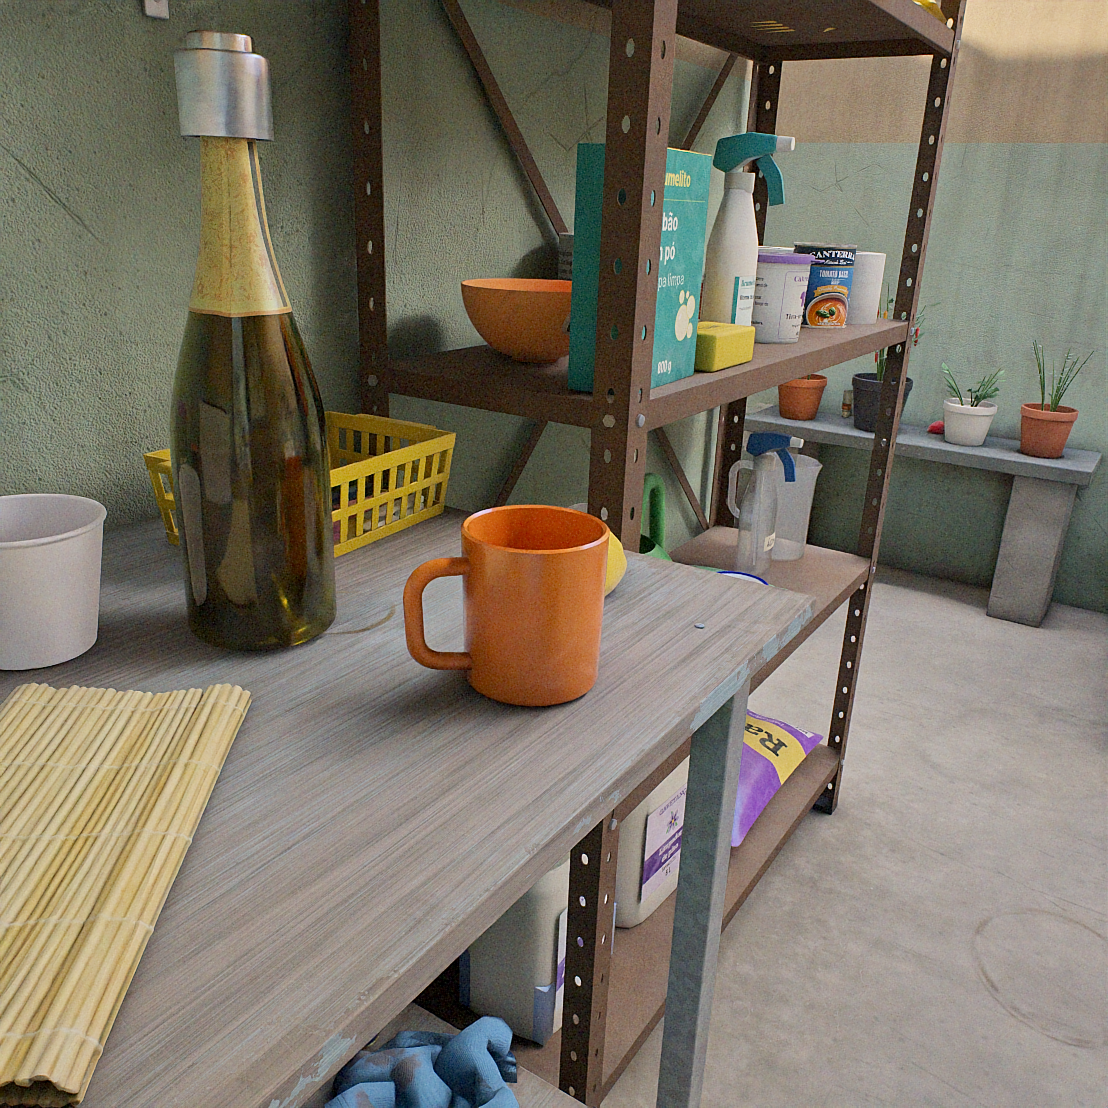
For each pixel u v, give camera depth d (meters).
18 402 0.687
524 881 0.398
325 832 0.407
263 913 0.360
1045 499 2.557
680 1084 0.799
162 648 0.564
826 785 1.716
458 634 0.597
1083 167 2.512
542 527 0.553
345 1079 0.880
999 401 2.775
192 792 0.417
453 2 0.940
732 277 1.063
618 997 1.208
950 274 2.755
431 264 1.019
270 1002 0.321
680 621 0.629
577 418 0.816
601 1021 1.034
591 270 0.804
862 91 2.752
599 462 0.814
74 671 0.533
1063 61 2.474
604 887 0.960
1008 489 2.825
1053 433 2.545
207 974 0.331
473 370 0.922
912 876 1.637
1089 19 2.422
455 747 0.474
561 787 0.445
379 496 0.739
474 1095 0.868
